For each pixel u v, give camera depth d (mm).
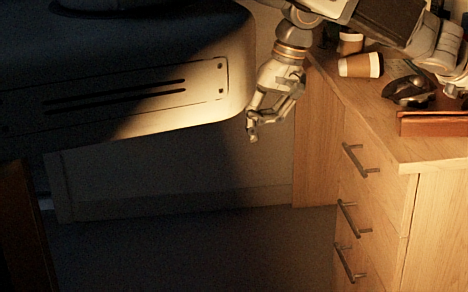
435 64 748
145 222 2047
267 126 1976
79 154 1933
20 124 393
